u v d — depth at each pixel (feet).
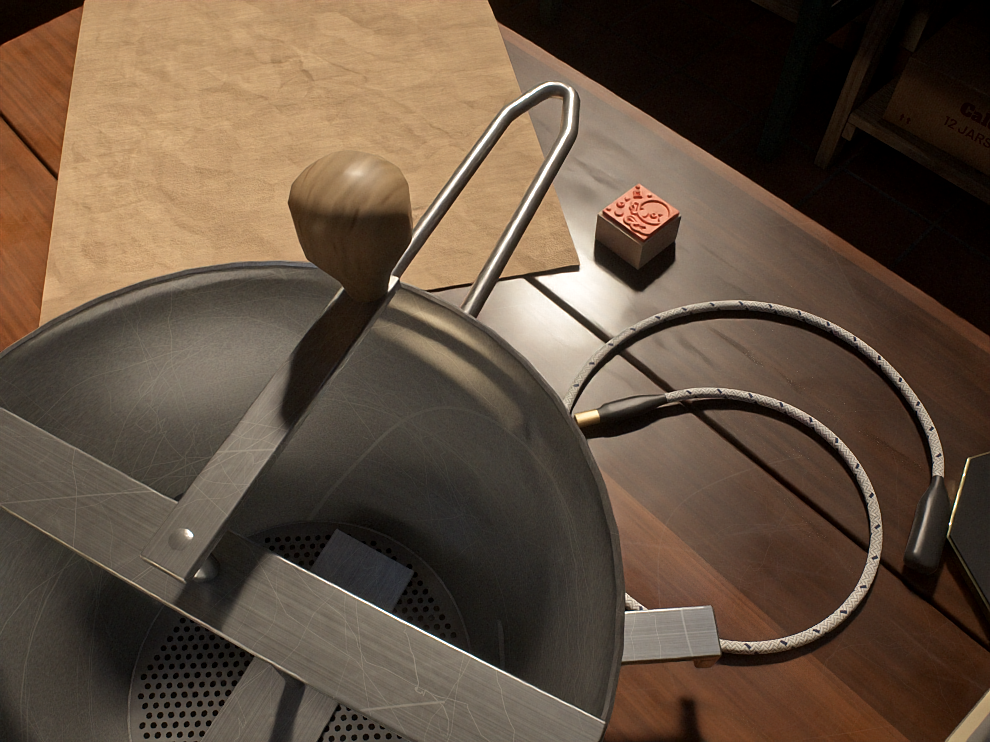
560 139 1.017
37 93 1.667
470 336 0.860
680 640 0.934
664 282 1.378
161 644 1.045
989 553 1.084
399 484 1.052
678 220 1.379
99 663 0.978
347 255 0.670
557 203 1.468
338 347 0.741
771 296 1.361
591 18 6.025
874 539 1.112
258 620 0.672
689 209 1.468
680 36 5.902
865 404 1.247
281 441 0.691
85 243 1.432
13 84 1.686
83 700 0.939
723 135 5.326
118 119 1.609
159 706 1.003
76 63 1.710
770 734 0.993
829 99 5.521
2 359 0.836
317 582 0.689
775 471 1.191
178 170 1.526
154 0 1.831
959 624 1.069
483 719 0.629
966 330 1.320
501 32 1.754
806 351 1.300
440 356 0.899
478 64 1.684
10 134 1.601
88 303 0.869
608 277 1.385
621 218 1.362
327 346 0.741
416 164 1.525
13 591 0.880
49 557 0.922
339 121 1.593
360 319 0.757
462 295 1.365
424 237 0.960
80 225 1.455
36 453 0.757
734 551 1.122
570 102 1.051
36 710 0.870
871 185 5.076
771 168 5.159
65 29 1.787
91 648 0.970
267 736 0.969
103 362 0.903
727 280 1.380
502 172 1.513
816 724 0.998
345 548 1.091
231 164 1.533
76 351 0.881
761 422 1.232
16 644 0.873
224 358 0.960
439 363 0.906
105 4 1.826
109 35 1.761
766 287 1.371
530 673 0.836
